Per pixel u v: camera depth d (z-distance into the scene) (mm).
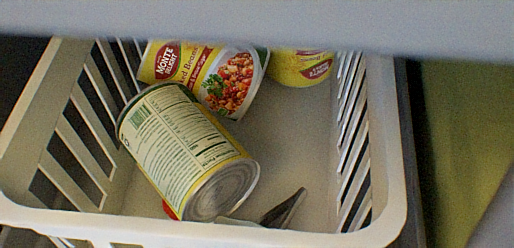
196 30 92
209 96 485
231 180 431
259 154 505
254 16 88
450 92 422
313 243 271
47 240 455
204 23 91
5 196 294
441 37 88
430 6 83
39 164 346
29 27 96
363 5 85
